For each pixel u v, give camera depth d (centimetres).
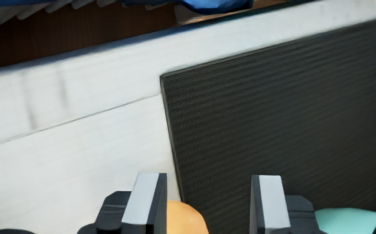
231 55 61.7
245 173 62.0
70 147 49.6
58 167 48.8
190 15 100.6
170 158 56.2
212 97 59.5
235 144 61.3
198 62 58.8
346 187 73.0
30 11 81.4
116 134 52.5
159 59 55.8
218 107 59.9
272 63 65.2
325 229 59.8
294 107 67.2
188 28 60.9
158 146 55.3
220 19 67.2
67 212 49.1
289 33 67.6
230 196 60.5
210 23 62.6
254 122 63.1
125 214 16.3
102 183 51.4
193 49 58.4
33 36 84.8
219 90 60.1
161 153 55.5
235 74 61.6
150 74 55.0
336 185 71.6
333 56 72.1
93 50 54.1
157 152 55.2
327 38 71.6
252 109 63.0
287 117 66.4
